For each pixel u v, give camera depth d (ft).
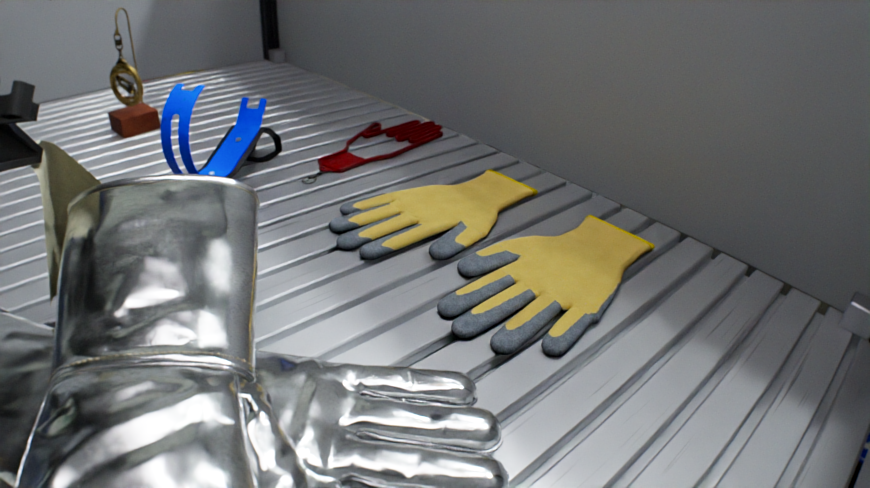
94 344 0.809
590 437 1.023
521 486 0.966
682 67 1.577
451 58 2.389
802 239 1.437
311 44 3.347
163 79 3.287
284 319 1.303
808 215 1.403
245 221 1.155
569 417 1.068
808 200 1.391
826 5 1.184
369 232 1.621
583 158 2.002
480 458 0.887
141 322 0.855
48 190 1.110
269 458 0.733
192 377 0.784
